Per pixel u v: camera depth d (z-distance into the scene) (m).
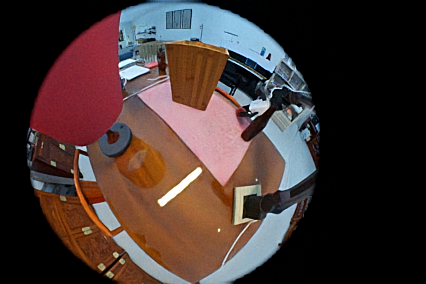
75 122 0.120
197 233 0.257
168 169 0.359
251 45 0.989
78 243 0.273
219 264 0.174
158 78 0.638
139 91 0.548
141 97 0.518
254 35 0.676
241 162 0.368
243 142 0.398
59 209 0.345
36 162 0.289
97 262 0.248
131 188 0.325
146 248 0.224
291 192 0.102
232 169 0.346
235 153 0.375
